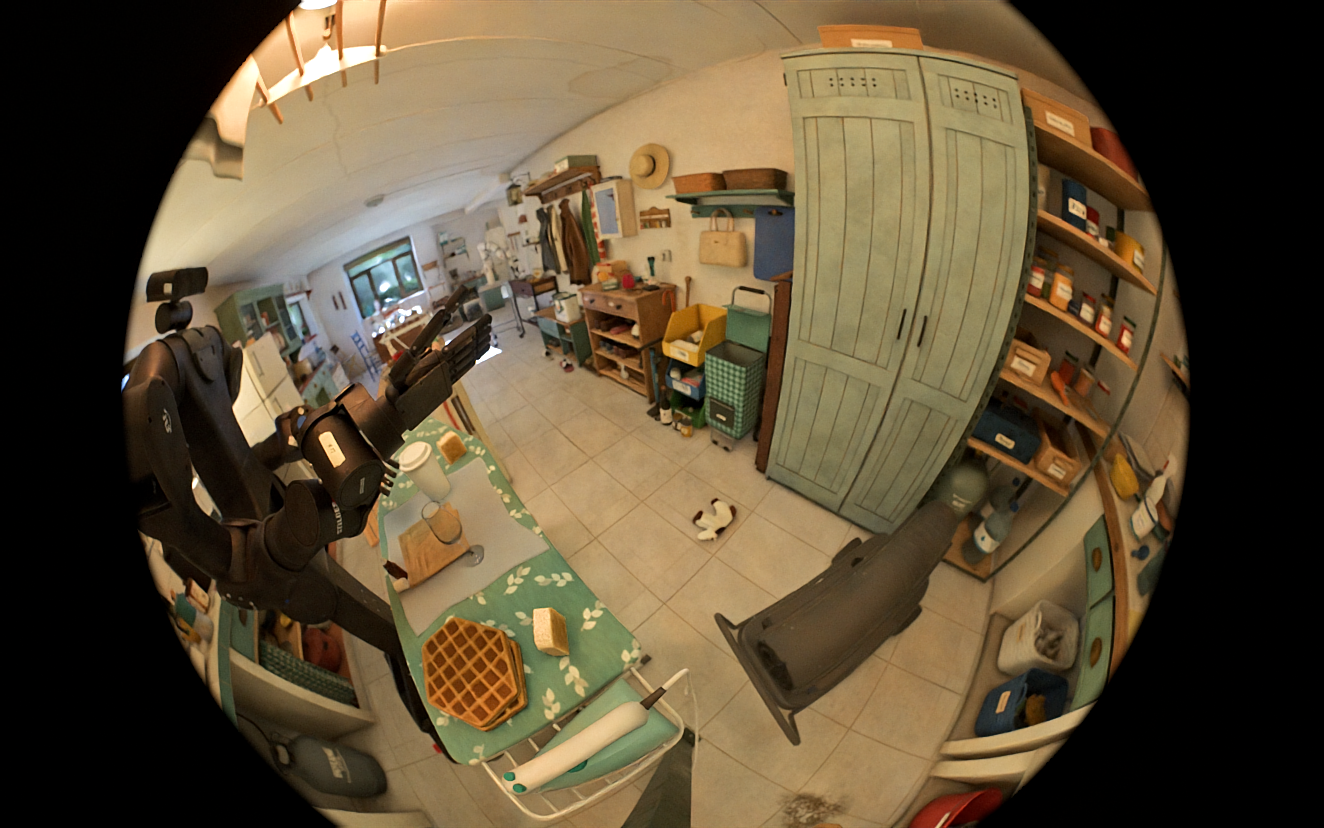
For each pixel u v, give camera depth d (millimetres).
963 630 633
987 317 526
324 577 257
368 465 217
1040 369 461
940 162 415
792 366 1184
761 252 1439
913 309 716
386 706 524
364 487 223
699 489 1663
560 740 194
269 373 977
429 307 5045
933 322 683
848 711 585
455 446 702
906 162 498
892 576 658
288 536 145
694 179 1329
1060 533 375
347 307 3585
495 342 3819
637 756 189
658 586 1217
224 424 128
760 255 1451
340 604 299
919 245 607
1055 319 469
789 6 370
